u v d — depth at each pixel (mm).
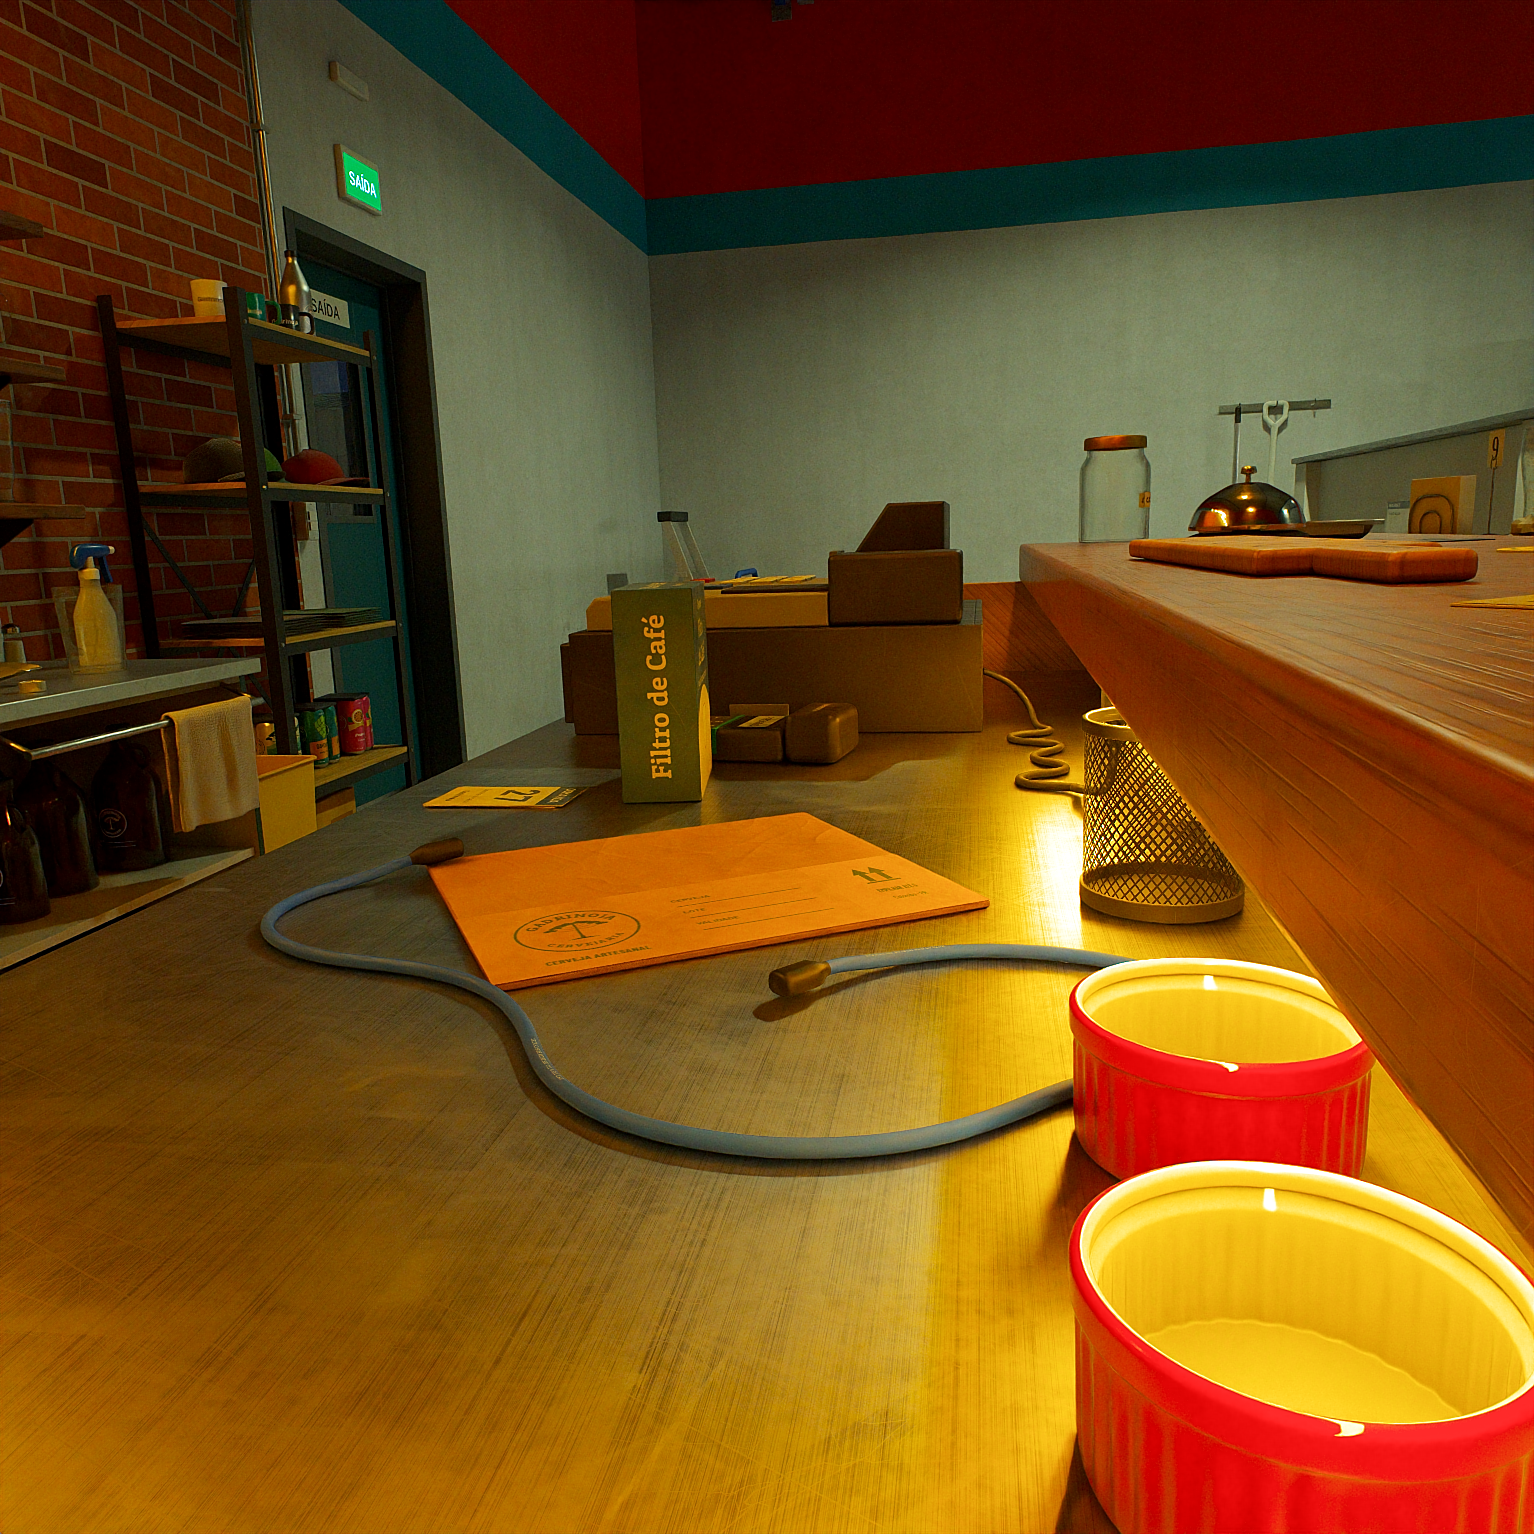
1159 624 366
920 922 613
